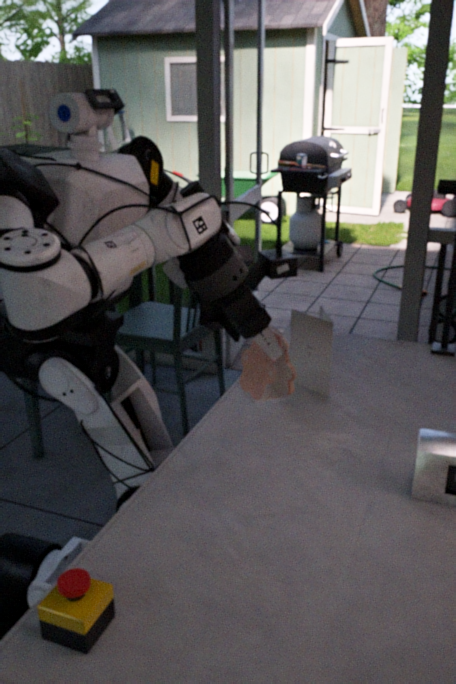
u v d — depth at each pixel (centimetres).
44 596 86.7
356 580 89.2
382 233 674.3
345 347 170.2
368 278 518.7
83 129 112.2
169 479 112.7
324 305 454.1
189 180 749.1
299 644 79.0
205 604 85.2
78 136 113.8
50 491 244.2
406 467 115.9
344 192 784.5
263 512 103.7
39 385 332.5
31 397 254.9
